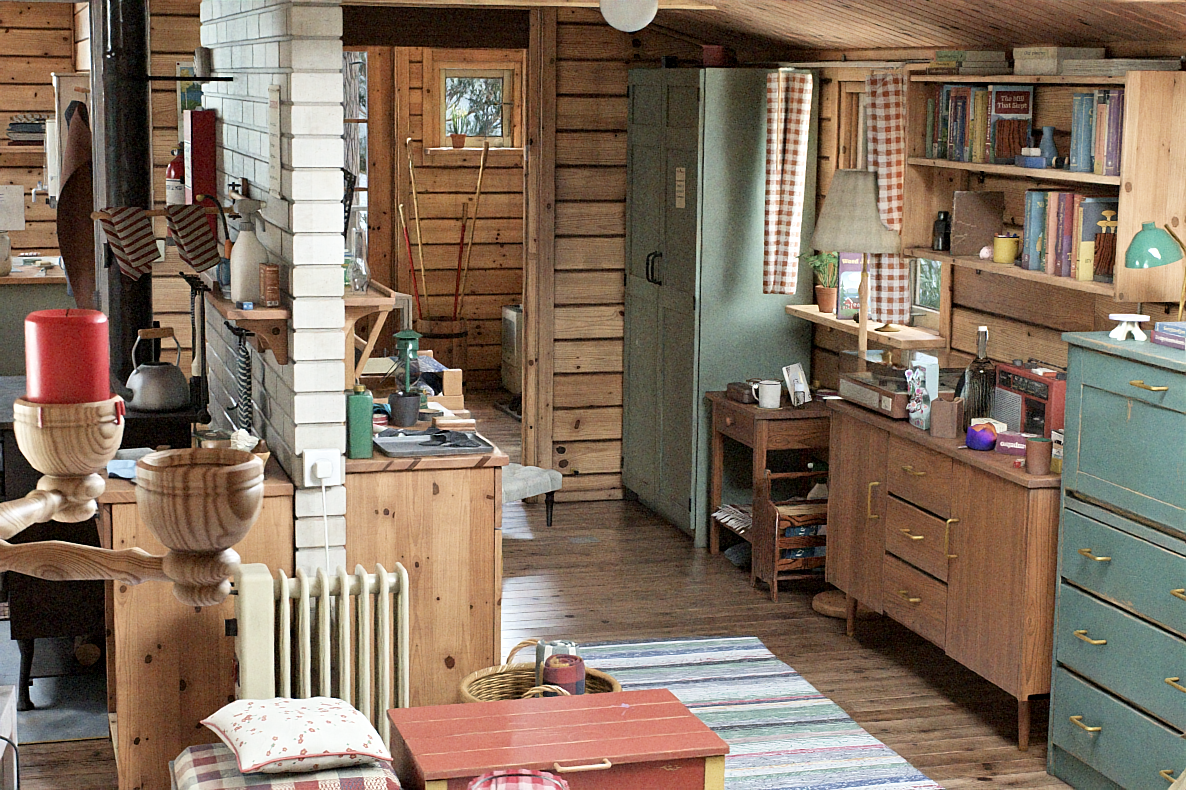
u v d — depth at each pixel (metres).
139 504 1.381
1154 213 5.027
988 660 5.294
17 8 10.187
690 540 7.588
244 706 3.949
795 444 6.929
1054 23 5.378
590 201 8.095
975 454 5.362
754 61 7.989
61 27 10.264
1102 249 5.264
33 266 9.019
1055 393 5.371
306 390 4.733
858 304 6.878
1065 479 4.929
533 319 8.086
